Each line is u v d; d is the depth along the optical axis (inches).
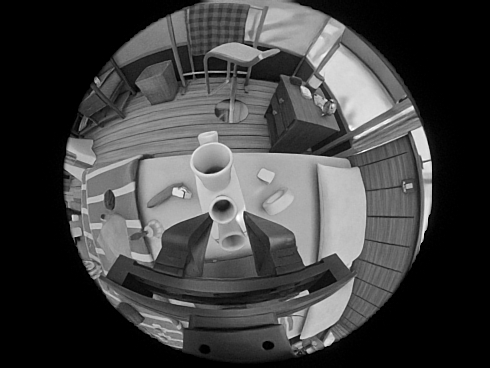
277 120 32.28
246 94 47.09
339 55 17.20
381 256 12.01
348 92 21.85
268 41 27.04
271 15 13.83
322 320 10.84
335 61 20.17
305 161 20.64
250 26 19.67
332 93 28.17
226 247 4.71
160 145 36.72
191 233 2.56
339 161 22.81
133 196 13.10
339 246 14.14
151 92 30.49
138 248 12.31
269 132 41.55
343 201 15.39
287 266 2.13
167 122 38.46
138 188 14.53
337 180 16.36
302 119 22.41
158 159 16.25
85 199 9.98
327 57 21.12
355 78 17.11
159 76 24.74
